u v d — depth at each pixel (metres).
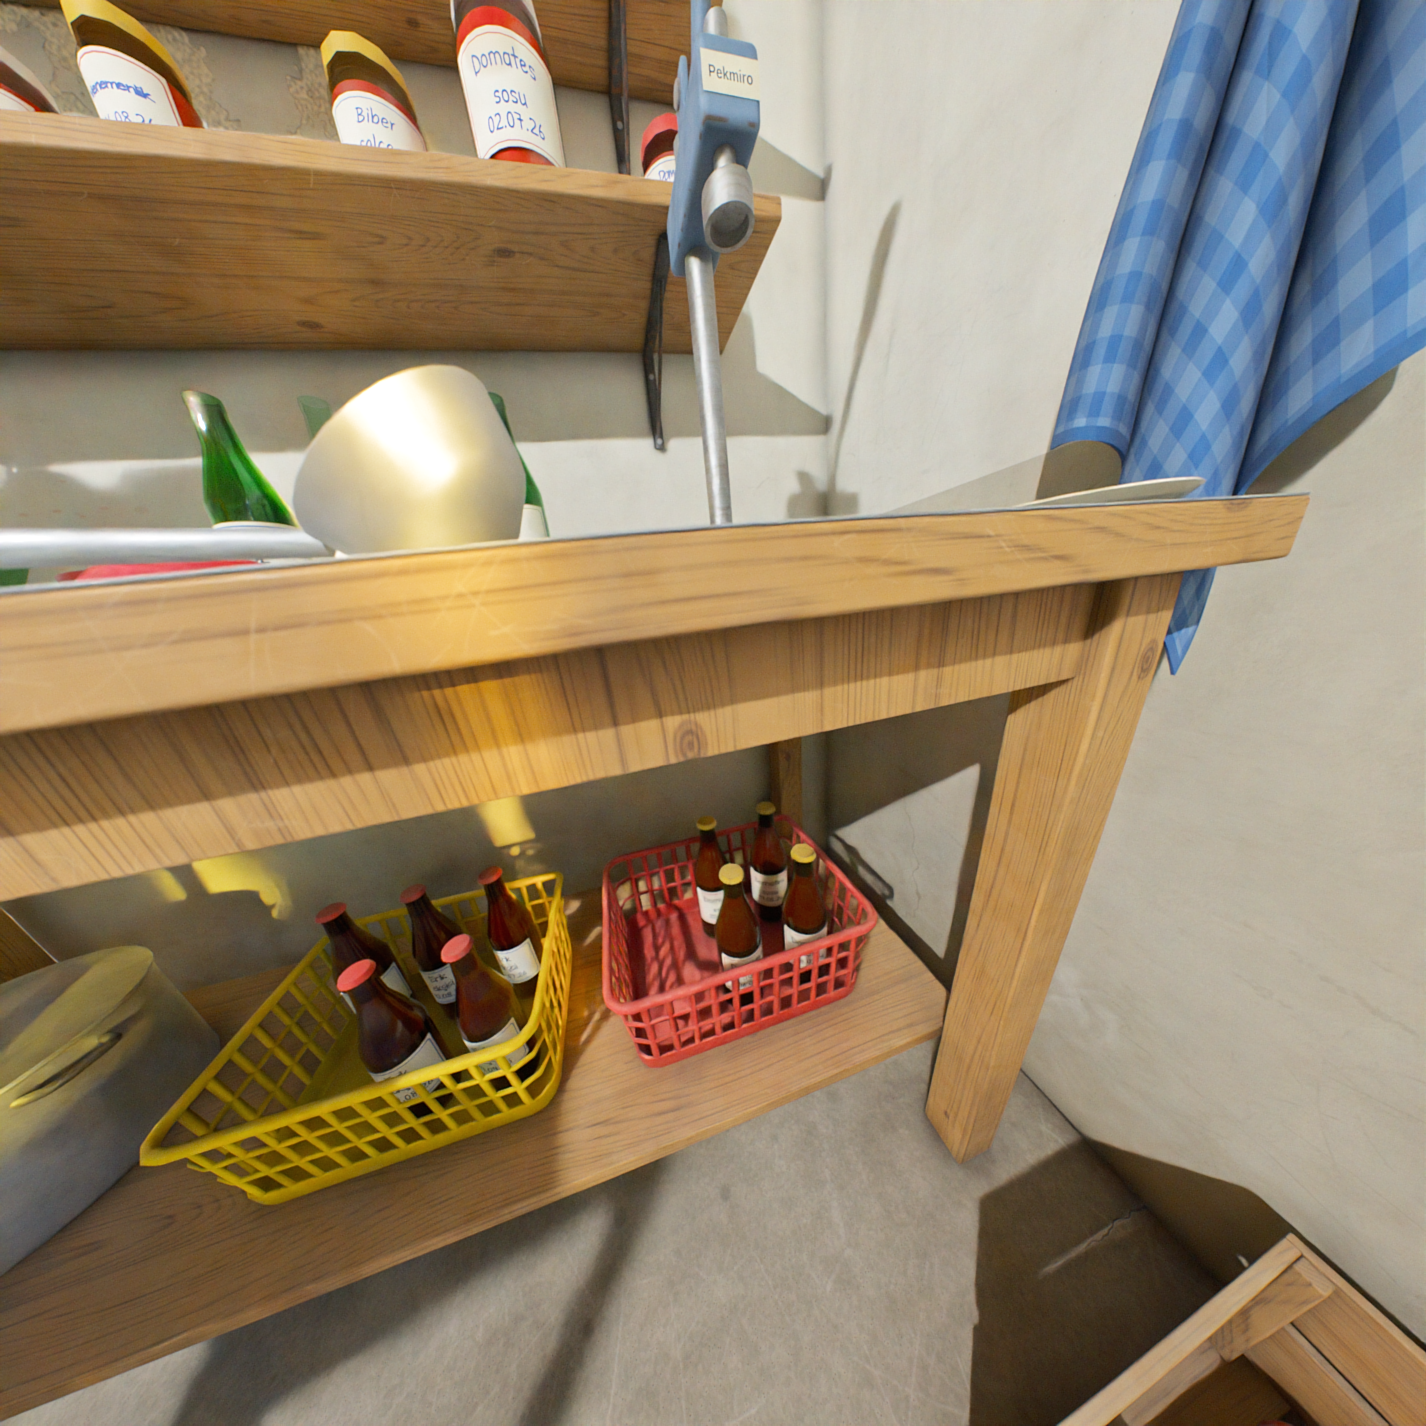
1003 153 0.358
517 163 0.338
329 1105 0.322
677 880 0.669
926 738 0.618
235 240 0.351
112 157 0.280
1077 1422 0.224
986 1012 0.374
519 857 0.820
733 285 0.484
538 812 0.799
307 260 0.380
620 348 0.578
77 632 0.086
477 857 0.794
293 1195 0.361
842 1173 0.466
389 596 0.101
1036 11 0.313
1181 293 0.233
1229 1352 0.309
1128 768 0.362
